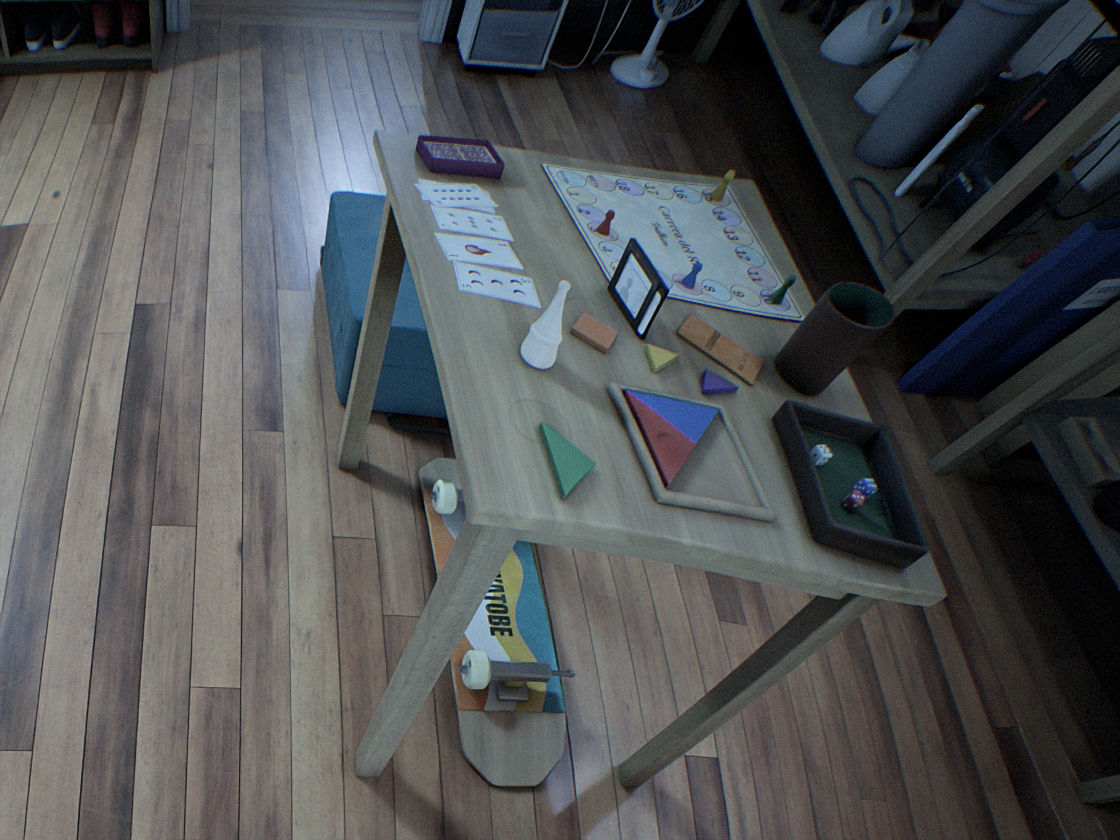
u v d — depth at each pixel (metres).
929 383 1.543
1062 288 1.346
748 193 0.754
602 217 0.716
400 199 0.708
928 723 1.258
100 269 1.605
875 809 1.199
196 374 1.479
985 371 1.509
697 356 0.641
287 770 1.221
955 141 1.609
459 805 1.204
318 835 1.191
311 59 2.063
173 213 1.689
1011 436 1.491
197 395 1.459
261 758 1.227
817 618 0.687
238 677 1.268
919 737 1.248
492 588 1.274
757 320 0.670
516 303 0.649
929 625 1.336
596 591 1.327
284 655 1.280
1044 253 1.485
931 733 1.251
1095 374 1.240
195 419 1.438
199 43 2.102
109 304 1.557
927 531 1.422
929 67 1.486
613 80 2.056
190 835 1.191
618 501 0.569
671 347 0.642
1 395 1.468
